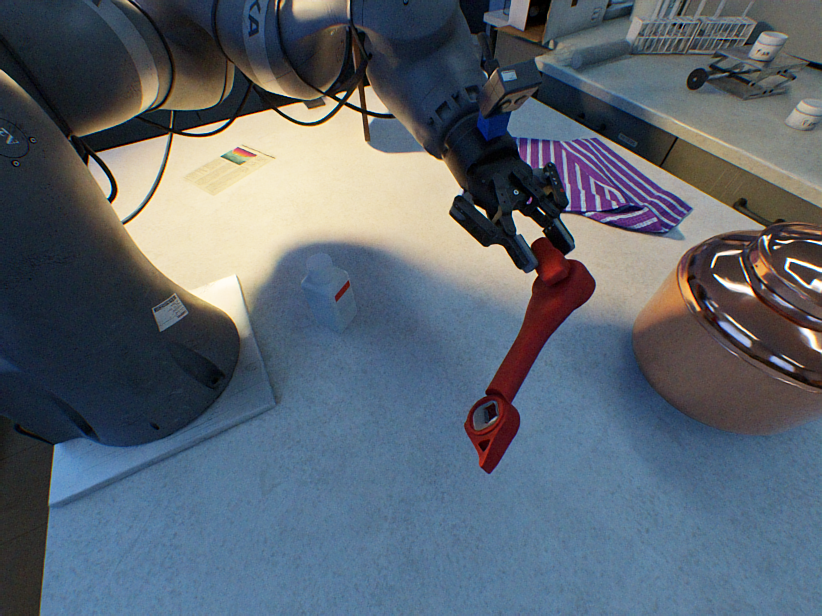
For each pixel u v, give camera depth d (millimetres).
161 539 405
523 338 328
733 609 352
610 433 465
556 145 922
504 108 321
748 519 400
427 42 350
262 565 388
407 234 723
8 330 307
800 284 318
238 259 692
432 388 512
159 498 432
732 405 381
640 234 704
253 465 453
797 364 315
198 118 2718
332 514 417
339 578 379
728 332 346
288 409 499
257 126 1044
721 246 395
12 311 291
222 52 472
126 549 399
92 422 422
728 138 874
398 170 873
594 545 390
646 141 1049
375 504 422
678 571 373
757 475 428
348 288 538
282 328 586
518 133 972
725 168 897
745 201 883
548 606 359
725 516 403
